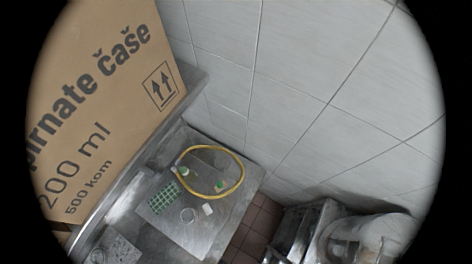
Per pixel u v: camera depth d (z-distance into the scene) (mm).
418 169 419
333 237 689
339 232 675
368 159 510
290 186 1115
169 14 465
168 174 910
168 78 379
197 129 1184
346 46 301
